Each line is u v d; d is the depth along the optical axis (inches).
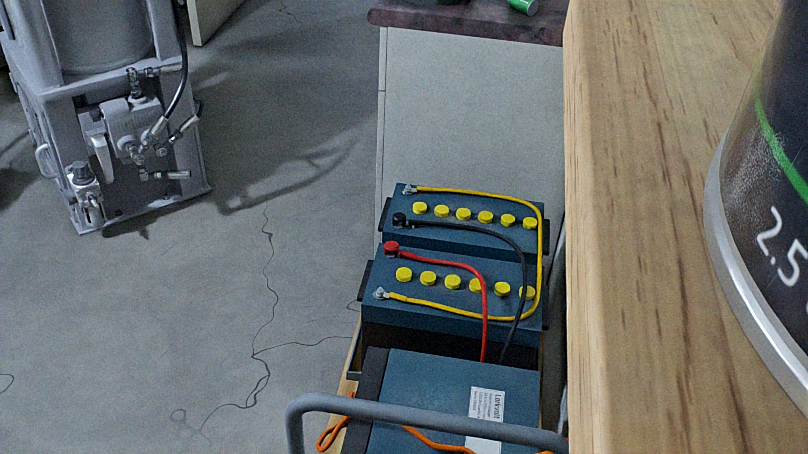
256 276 83.09
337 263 85.44
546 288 54.73
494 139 64.83
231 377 71.97
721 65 6.81
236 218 90.84
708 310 4.31
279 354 74.51
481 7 59.84
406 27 59.30
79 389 69.97
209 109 110.31
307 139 105.34
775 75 4.10
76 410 68.14
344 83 118.56
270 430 67.53
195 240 87.29
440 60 60.71
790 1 4.12
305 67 122.08
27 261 83.09
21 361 72.18
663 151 5.62
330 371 73.16
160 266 83.56
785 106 3.90
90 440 65.78
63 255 84.15
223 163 99.73
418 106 63.91
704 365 3.98
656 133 5.82
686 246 4.75
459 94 62.49
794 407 3.79
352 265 85.31
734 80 6.59
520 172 66.65
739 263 4.31
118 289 80.42
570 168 6.19
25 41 71.75
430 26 58.91
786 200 3.81
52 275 81.57
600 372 3.92
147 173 86.81
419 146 66.61
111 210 90.28
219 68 120.32
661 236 4.82
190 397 69.90
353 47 128.67
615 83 6.43
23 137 102.11
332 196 95.27
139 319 77.20
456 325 51.38
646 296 4.37
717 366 3.98
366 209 93.53
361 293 53.34
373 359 48.34
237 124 107.48
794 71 3.84
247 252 86.12
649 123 5.93
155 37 79.51
